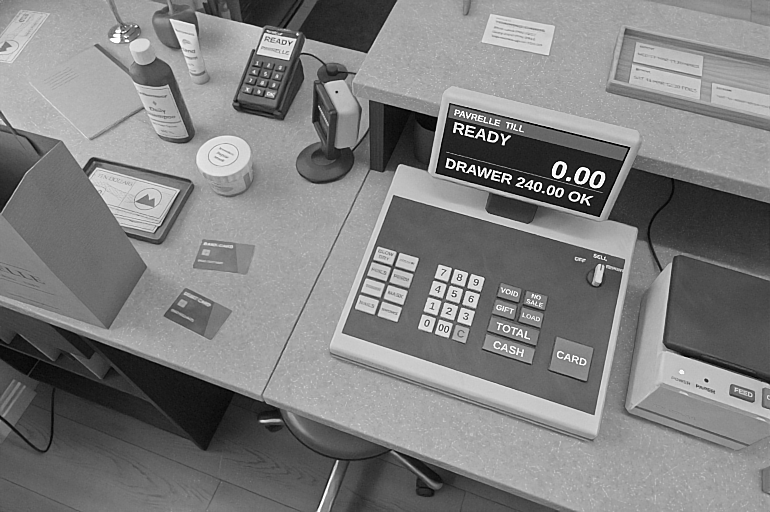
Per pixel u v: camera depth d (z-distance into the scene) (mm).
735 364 677
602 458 739
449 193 861
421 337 777
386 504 1545
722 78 814
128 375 1112
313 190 965
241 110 1053
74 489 1560
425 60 839
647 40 855
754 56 821
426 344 773
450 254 822
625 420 765
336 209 944
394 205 857
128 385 1284
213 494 1555
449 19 889
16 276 751
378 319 790
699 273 740
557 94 803
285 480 1575
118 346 830
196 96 1080
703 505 710
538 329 774
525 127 724
